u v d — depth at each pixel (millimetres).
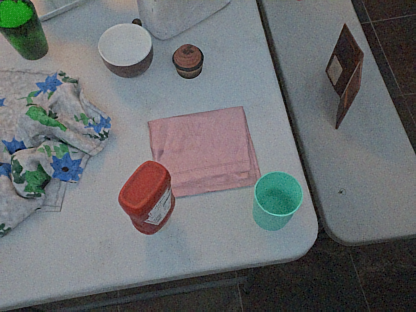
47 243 709
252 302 1360
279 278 1392
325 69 1231
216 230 712
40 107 762
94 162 775
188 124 798
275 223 660
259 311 1348
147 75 864
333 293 1369
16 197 700
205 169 755
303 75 1224
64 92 800
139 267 687
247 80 853
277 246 697
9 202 699
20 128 750
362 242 1009
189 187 743
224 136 785
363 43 1270
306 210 725
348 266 1406
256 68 866
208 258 691
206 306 1357
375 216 1028
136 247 702
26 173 701
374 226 1017
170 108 826
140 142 793
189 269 684
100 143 785
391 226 1016
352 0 1944
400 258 1416
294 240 701
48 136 792
